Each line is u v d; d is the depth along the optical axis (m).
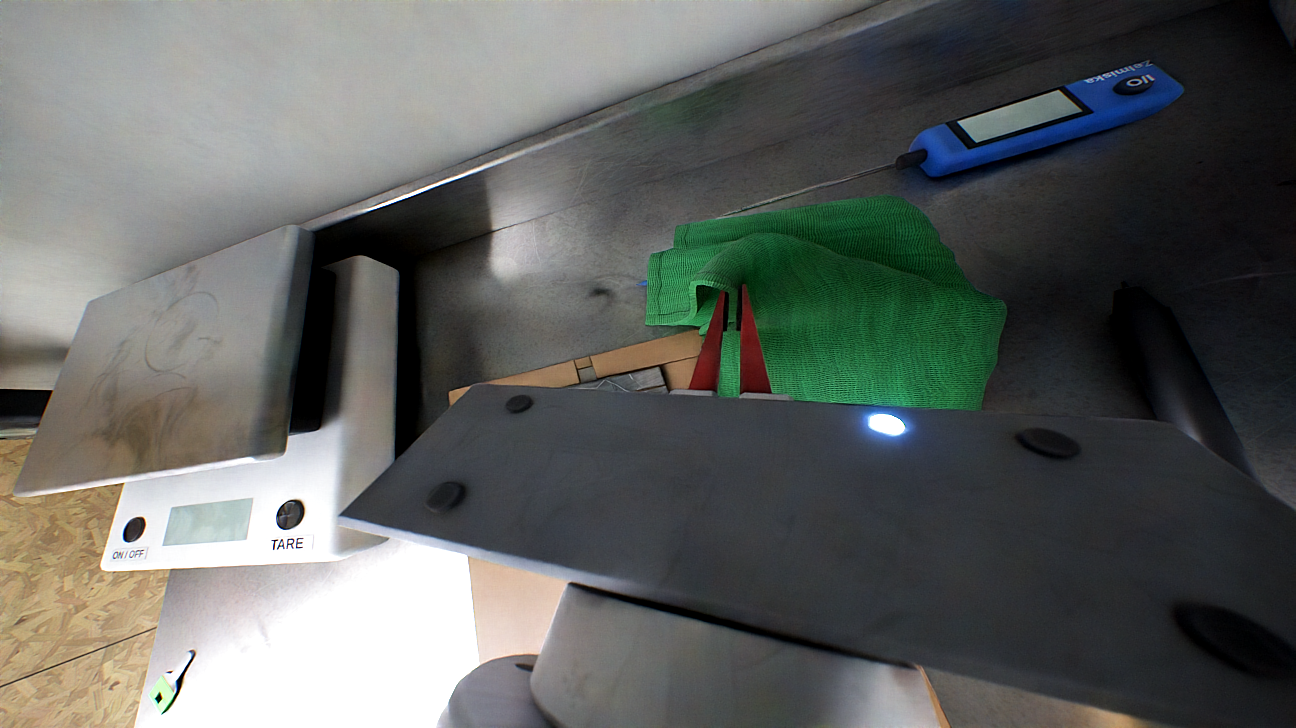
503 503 0.052
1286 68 0.154
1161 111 0.163
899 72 0.182
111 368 0.215
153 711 0.233
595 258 0.235
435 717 0.180
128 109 0.161
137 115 0.164
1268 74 0.155
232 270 0.206
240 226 0.246
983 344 0.140
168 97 0.159
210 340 0.191
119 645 0.555
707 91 0.177
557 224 0.254
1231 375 0.132
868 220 0.165
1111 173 0.162
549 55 0.163
